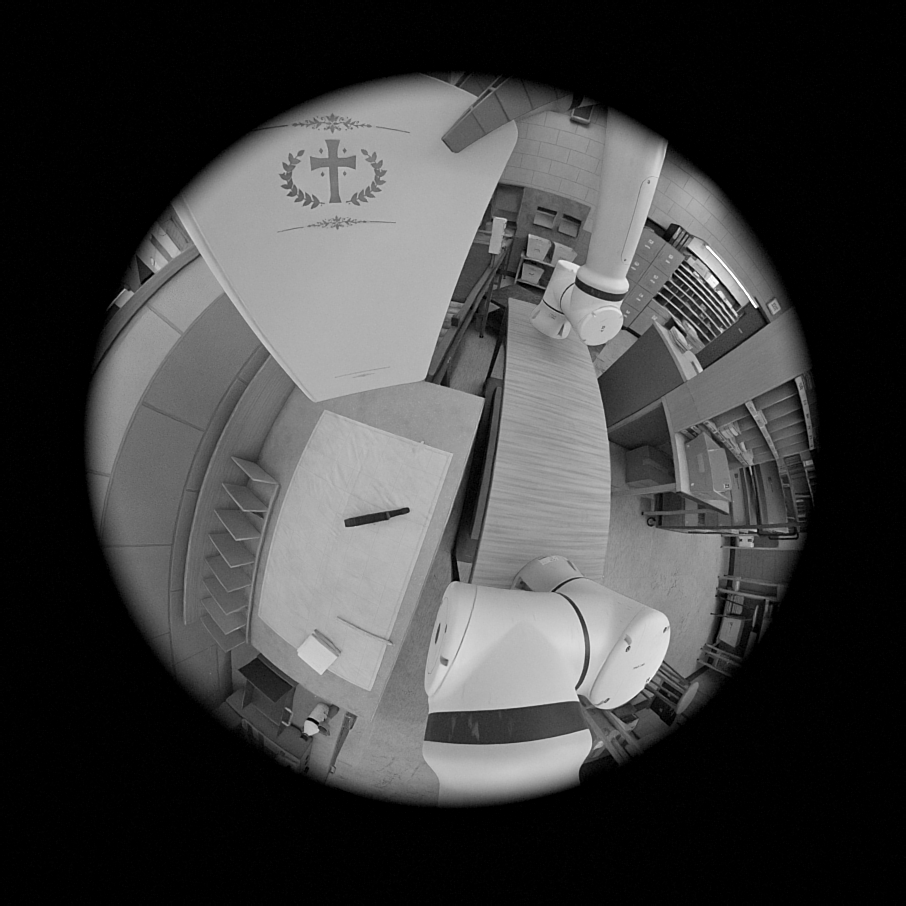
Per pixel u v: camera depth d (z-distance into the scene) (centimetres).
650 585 83.2
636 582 87.0
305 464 42.9
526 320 64.8
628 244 15.2
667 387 56.7
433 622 85.9
